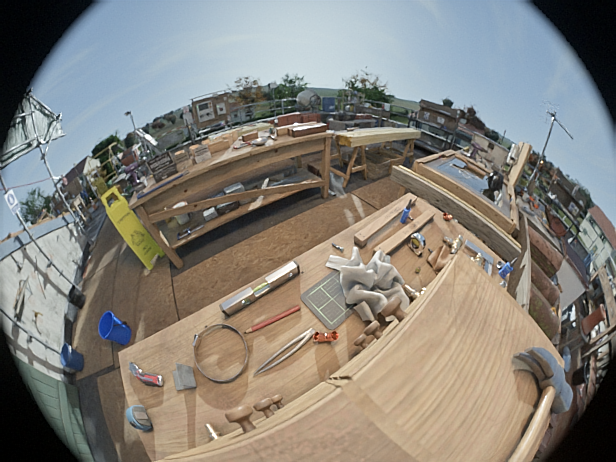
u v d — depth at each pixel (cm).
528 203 93.9
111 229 204.2
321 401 10.0
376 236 63.4
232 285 142.4
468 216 71.3
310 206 218.9
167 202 115.8
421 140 436.2
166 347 34.1
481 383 8.1
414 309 16.3
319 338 37.4
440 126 351.3
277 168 299.9
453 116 301.1
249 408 12.0
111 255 160.7
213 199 139.0
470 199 79.9
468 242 58.2
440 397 8.6
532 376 5.4
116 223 107.5
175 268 153.5
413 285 48.7
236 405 27.0
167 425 18.2
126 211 116.3
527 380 5.5
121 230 113.6
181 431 18.4
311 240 178.1
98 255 159.0
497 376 7.8
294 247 172.0
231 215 175.3
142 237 137.2
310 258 57.1
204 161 128.9
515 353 8.6
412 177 91.8
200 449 6.5
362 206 217.0
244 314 43.8
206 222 169.0
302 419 8.8
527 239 54.6
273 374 33.3
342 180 265.9
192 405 24.6
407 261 55.1
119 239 184.5
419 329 13.3
